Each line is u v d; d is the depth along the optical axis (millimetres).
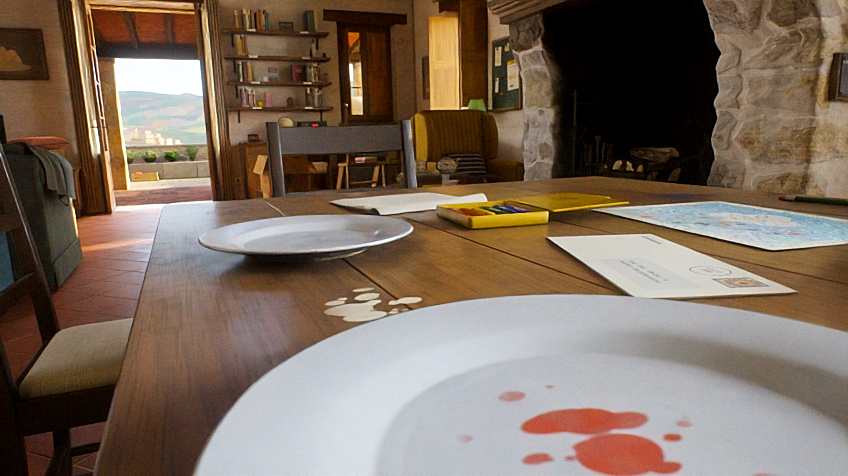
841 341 238
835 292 379
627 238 570
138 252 4435
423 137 5010
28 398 963
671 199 879
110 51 9654
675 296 372
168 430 222
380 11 7952
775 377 230
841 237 551
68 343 1142
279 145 1467
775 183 2299
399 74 8208
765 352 242
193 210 897
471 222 650
